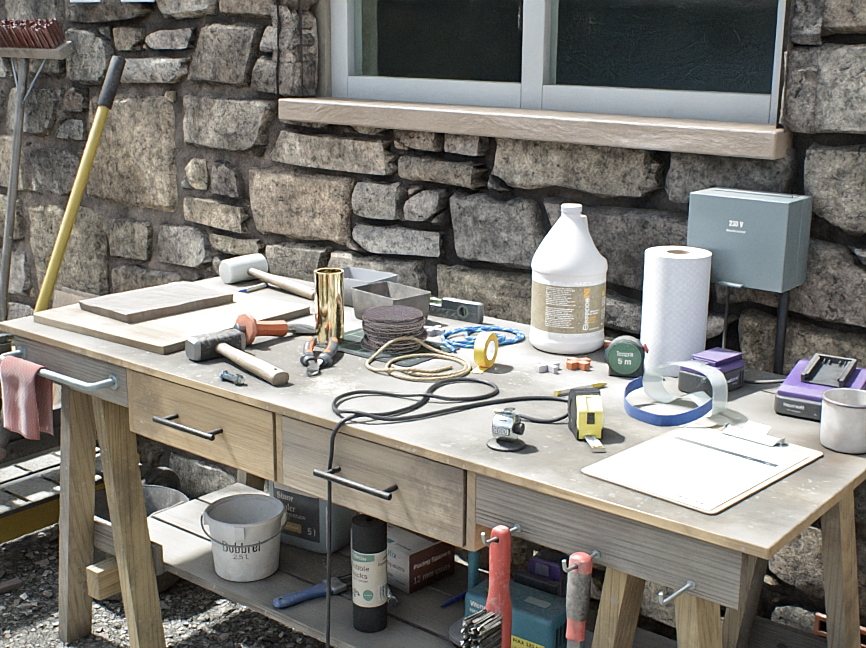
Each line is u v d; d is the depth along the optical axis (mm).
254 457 2140
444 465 1848
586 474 1745
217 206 3338
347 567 2638
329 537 2033
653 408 2052
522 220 2686
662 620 2635
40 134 3825
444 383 2177
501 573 1747
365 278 2847
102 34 3554
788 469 1765
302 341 2463
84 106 3655
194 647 2801
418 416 1983
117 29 3480
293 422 2054
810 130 2228
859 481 1761
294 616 2419
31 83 3825
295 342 2455
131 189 3587
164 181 3472
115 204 3677
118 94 3552
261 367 2190
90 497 2726
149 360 2318
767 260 2193
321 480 2037
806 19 2185
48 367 2527
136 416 2349
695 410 1940
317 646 2809
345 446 1983
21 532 3271
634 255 2519
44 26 3530
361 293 2617
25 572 3177
